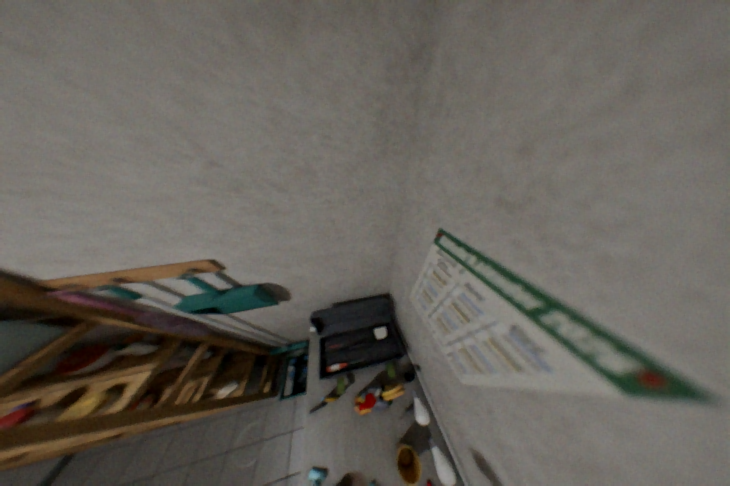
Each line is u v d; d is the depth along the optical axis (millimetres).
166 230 366
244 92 235
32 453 579
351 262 622
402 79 261
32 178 254
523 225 169
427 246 375
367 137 313
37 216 293
